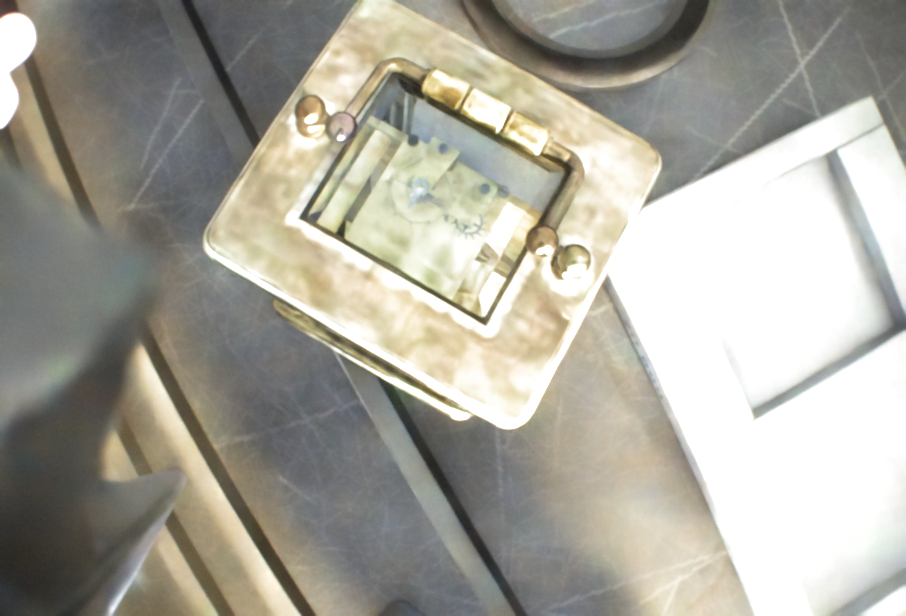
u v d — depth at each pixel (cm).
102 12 28.8
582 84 28.2
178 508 30.2
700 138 29.5
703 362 28.0
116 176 29.3
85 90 29.1
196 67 28.2
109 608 8.7
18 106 29.0
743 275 29.1
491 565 30.0
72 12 28.8
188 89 29.1
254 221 16.6
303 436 30.1
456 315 16.9
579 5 29.1
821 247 29.0
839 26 29.2
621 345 30.0
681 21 28.9
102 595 5.9
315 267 16.7
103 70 29.0
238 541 29.4
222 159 29.4
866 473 29.6
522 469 30.3
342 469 30.2
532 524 30.4
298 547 30.4
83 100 29.1
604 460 30.3
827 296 29.2
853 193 28.0
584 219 17.4
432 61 17.5
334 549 30.4
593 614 30.7
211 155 29.3
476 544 29.7
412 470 29.2
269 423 30.0
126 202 29.4
